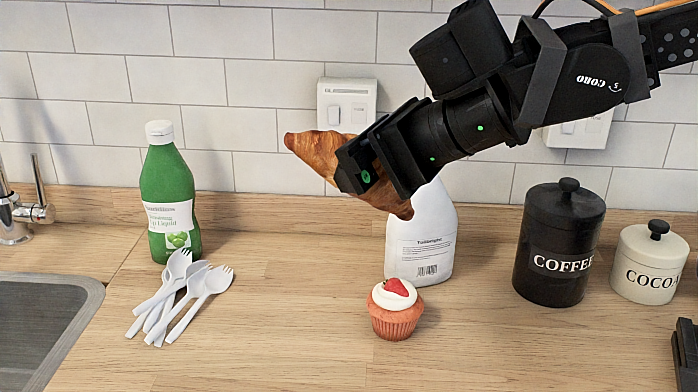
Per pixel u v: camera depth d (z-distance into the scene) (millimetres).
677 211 956
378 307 762
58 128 952
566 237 788
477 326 808
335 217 990
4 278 882
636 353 768
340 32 854
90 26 872
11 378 947
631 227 881
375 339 782
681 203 949
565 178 812
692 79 856
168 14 857
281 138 937
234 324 803
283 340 777
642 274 835
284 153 949
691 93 865
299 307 837
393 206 609
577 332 801
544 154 924
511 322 817
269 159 956
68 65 902
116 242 976
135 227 1018
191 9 852
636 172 929
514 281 879
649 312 841
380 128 532
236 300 848
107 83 912
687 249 831
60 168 986
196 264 888
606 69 441
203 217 1005
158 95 916
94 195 998
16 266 912
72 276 889
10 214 941
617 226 966
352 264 932
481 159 934
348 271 916
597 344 781
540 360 753
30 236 977
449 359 752
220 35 867
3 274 891
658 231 831
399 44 857
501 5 824
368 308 770
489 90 484
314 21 849
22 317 909
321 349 764
